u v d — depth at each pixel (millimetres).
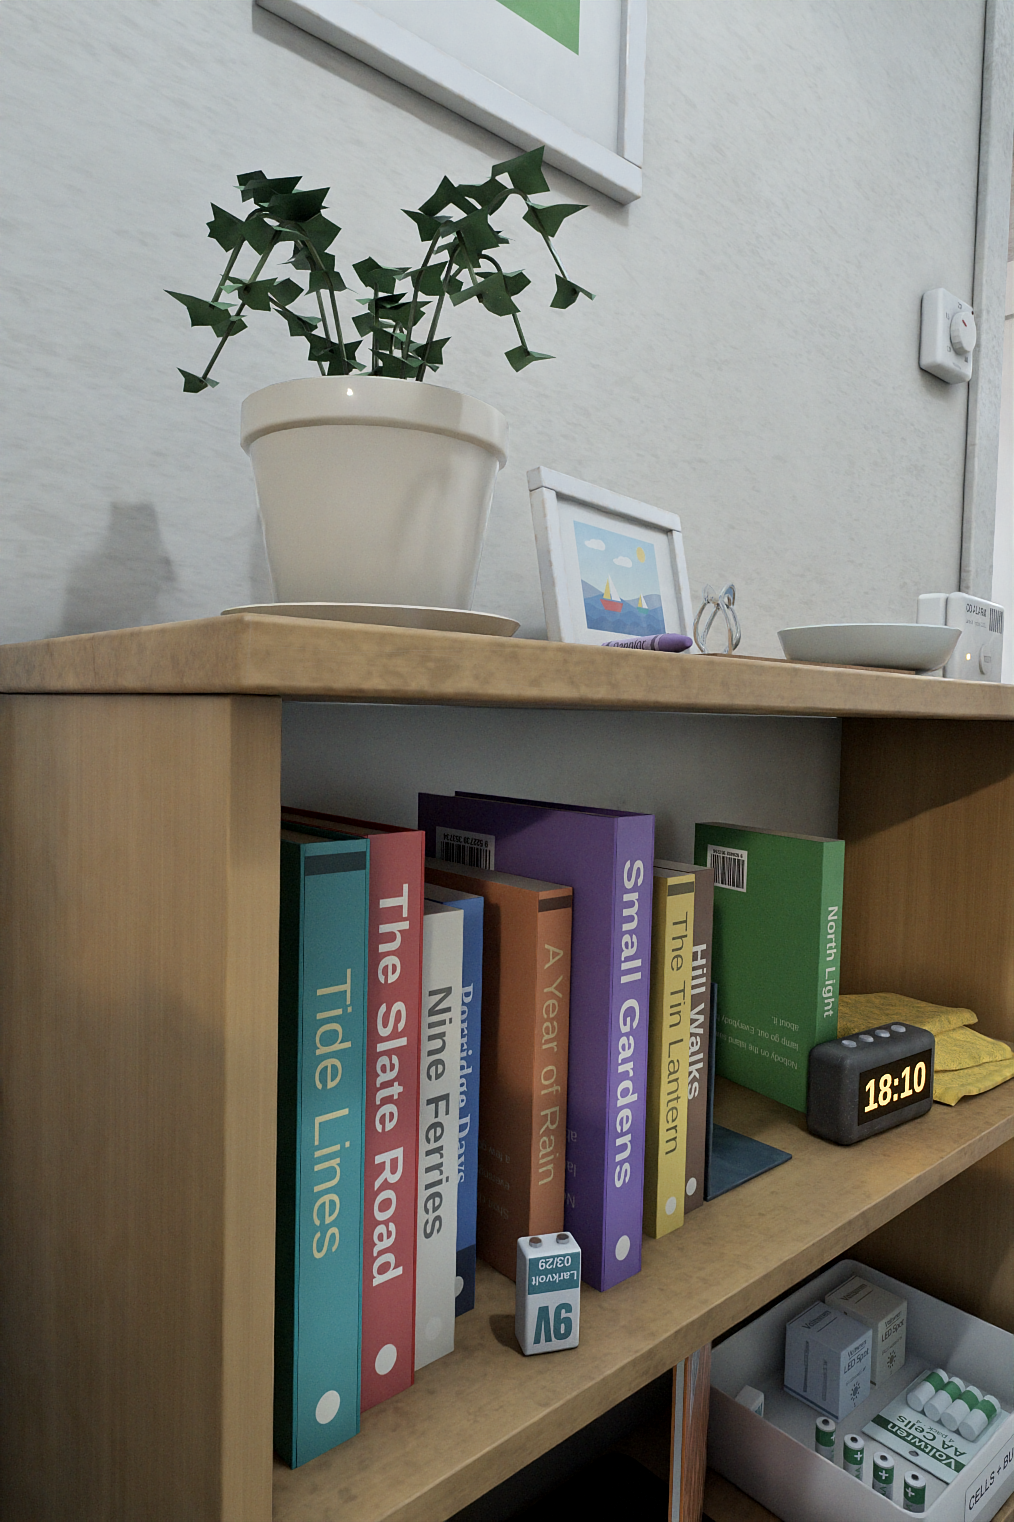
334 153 601
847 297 1001
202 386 496
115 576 526
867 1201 575
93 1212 381
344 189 607
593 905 478
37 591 501
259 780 294
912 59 1064
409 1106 400
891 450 1077
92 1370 384
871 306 1033
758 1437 744
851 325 1009
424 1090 414
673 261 817
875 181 1025
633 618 681
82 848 384
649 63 785
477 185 416
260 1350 304
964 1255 905
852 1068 642
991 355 1197
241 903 292
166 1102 325
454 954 421
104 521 521
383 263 628
